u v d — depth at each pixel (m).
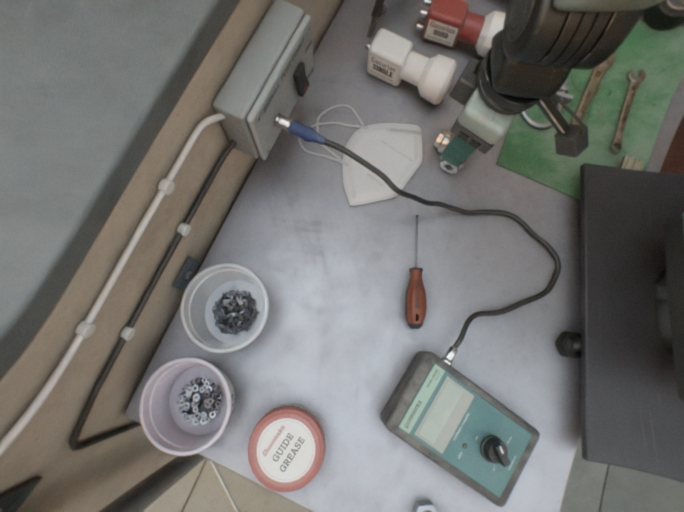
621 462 0.478
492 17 0.565
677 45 0.633
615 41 0.304
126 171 0.322
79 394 0.395
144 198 0.363
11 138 0.306
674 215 0.543
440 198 0.570
